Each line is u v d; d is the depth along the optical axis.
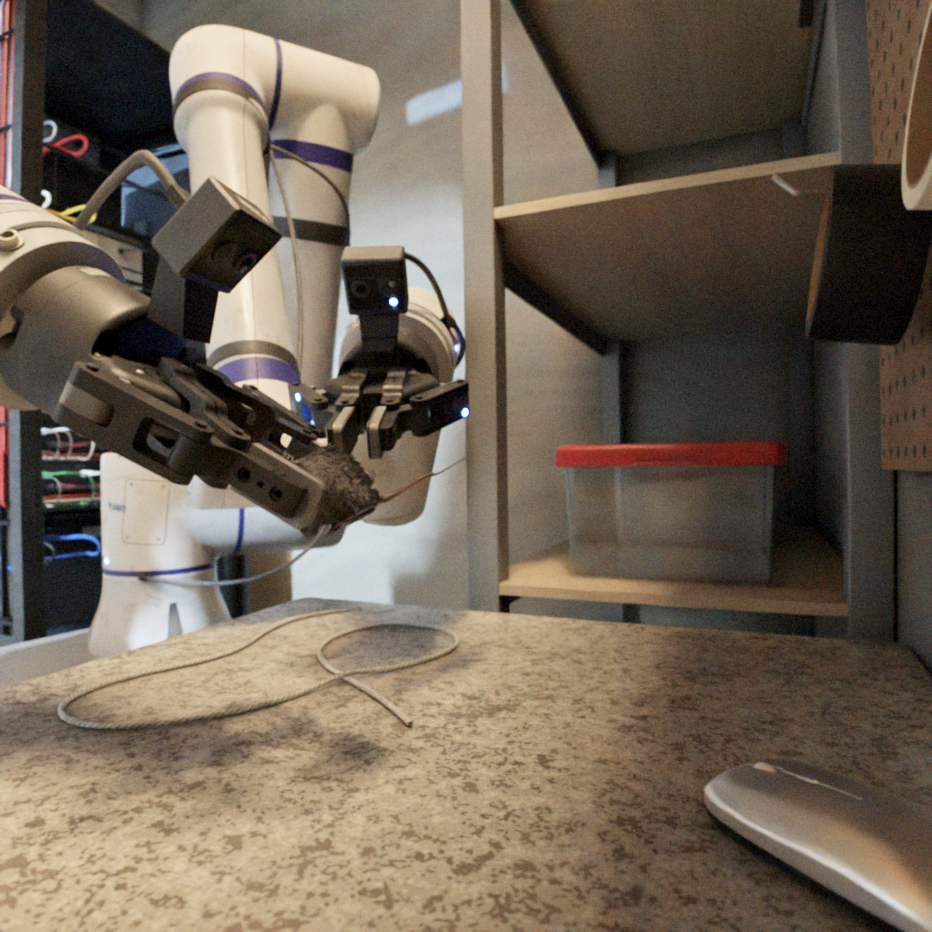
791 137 1.215
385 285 0.439
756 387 1.306
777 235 0.739
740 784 0.248
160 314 0.298
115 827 0.258
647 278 0.914
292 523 0.268
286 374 0.627
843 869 0.199
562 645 0.520
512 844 0.246
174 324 0.297
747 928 0.197
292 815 0.268
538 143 1.482
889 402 0.463
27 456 1.131
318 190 0.892
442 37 1.577
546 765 0.312
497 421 0.687
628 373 1.407
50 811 0.269
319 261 0.922
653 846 0.243
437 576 1.592
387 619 0.616
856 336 0.361
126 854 0.239
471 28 0.692
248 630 0.579
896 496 0.545
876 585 0.547
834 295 0.342
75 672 0.459
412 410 0.409
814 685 0.414
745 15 0.930
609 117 1.220
